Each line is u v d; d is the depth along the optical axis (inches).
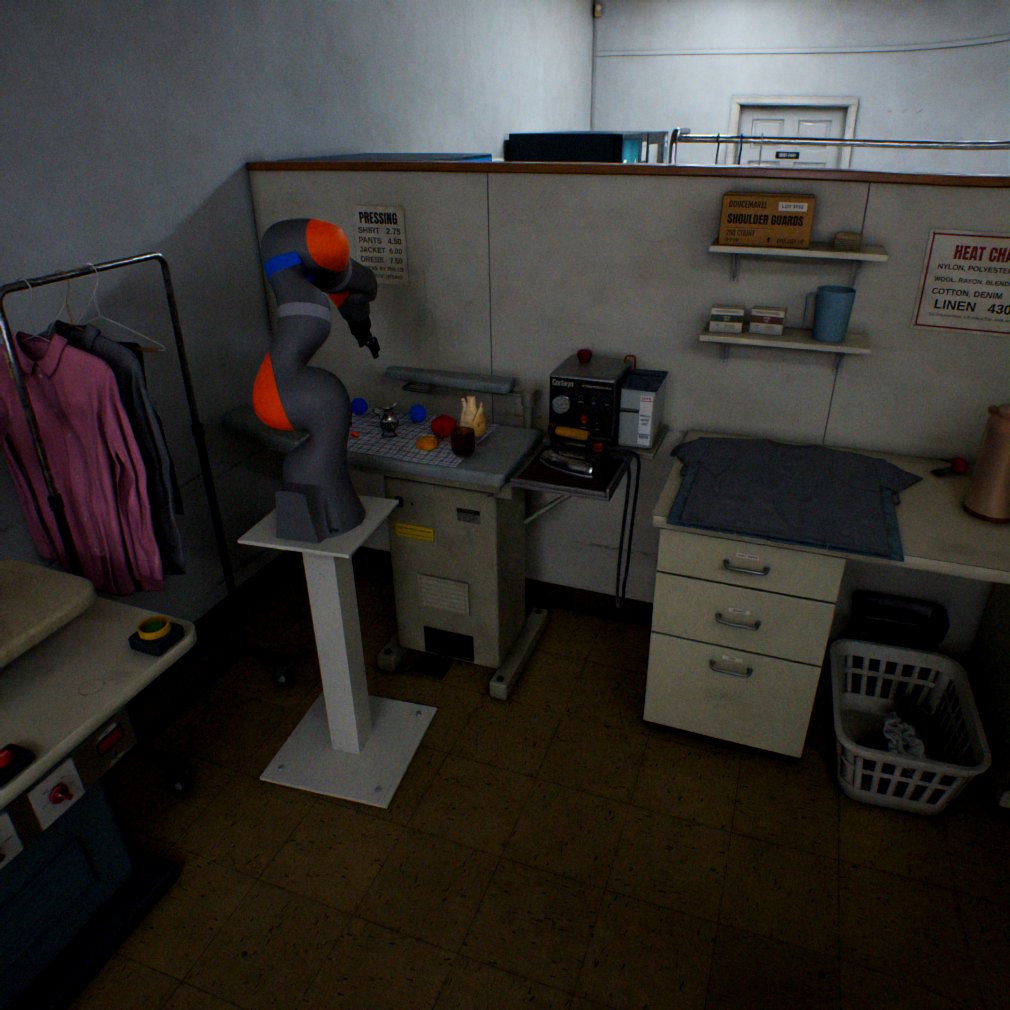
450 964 72.39
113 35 87.24
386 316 114.87
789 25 241.88
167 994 69.69
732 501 84.17
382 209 107.49
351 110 134.75
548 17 219.47
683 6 249.87
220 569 120.42
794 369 97.44
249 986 70.24
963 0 225.61
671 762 95.70
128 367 72.75
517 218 101.48
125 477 75.95
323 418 75.17
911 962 72.08
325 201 110.18
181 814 88.40
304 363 78.15
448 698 106.41
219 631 120.84
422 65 155.73
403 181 104.78
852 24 236.04
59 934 70.31
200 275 106.73
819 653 83.83
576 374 96.45
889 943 73.69
